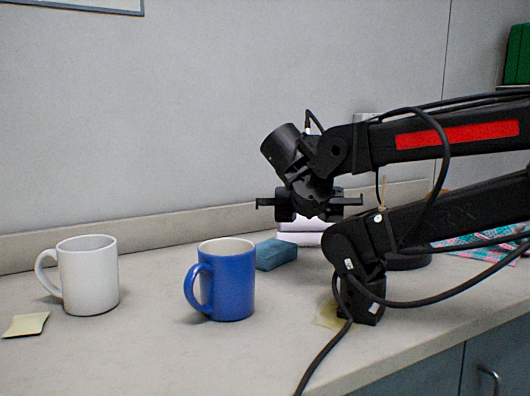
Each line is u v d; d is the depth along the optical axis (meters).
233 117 0.904
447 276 0.721
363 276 0.532
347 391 0.471
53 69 0.714
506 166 1.480
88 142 0.766
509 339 0.707
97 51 0.743
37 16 0.688
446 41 1.195
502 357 0.707
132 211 0.833
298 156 0.572
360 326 0.559
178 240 0.879
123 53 0.766
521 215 0.433
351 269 0.540
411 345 0.517
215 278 0.552
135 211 0.836
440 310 0.603
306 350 0.505
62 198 0.763
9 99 0.691
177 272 0.739
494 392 0.652
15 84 0.691
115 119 0.782
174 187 0.868
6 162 0.707
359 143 0.513
